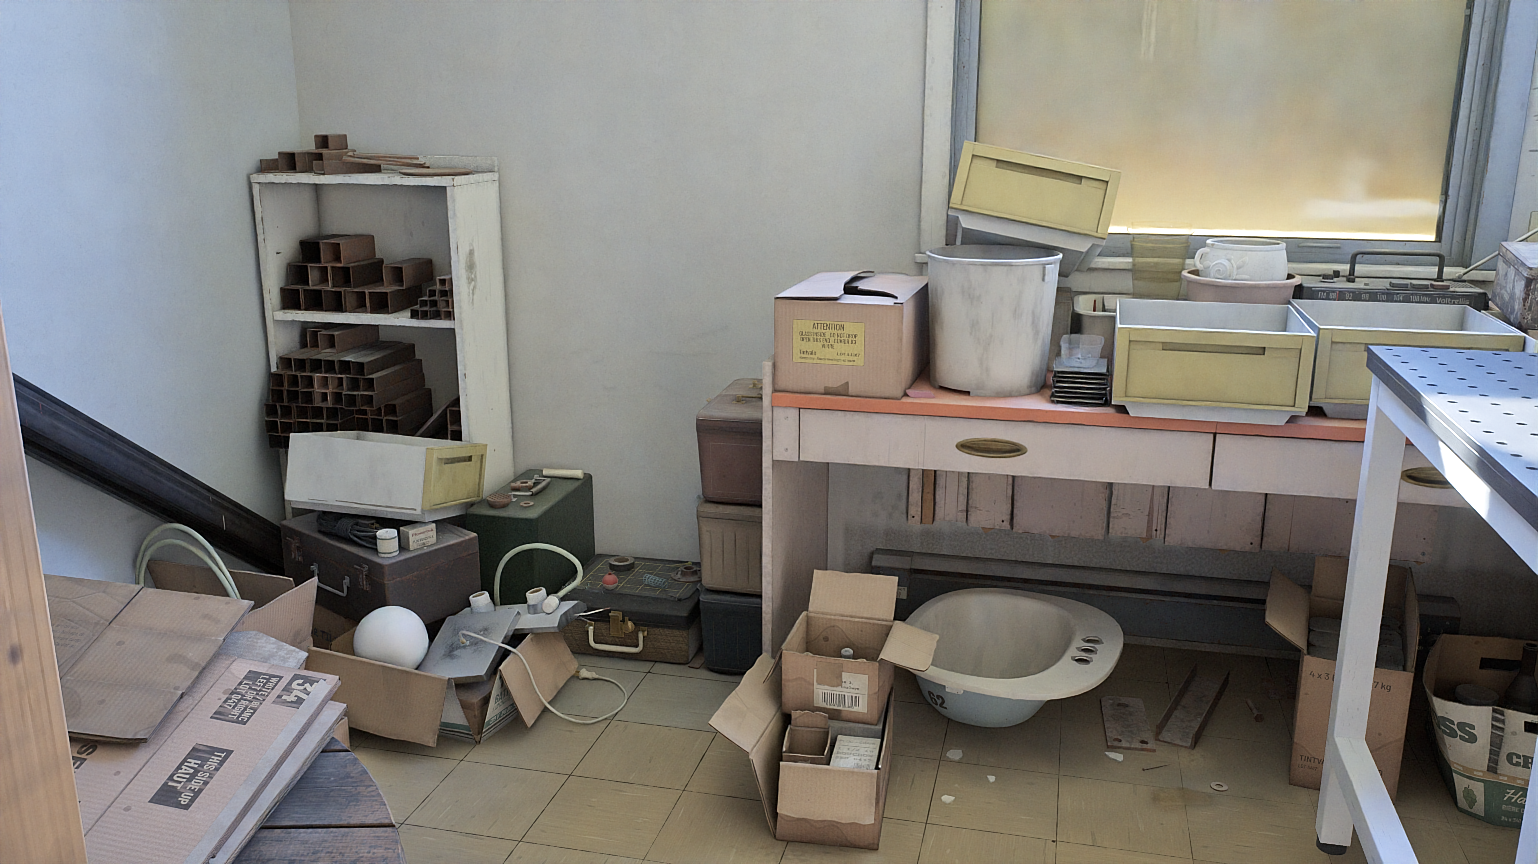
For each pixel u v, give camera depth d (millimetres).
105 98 2551
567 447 3234
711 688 2774
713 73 2904
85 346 2541
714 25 2877
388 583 2643
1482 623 2798
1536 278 2224
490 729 2549
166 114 2724
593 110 2995
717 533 2742
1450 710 2230
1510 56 2500
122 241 2621
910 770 2438
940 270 2390
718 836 2220
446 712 2496
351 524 2740
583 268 3101
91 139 2522
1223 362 2182
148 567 2689
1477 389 1706
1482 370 1824
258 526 2889
